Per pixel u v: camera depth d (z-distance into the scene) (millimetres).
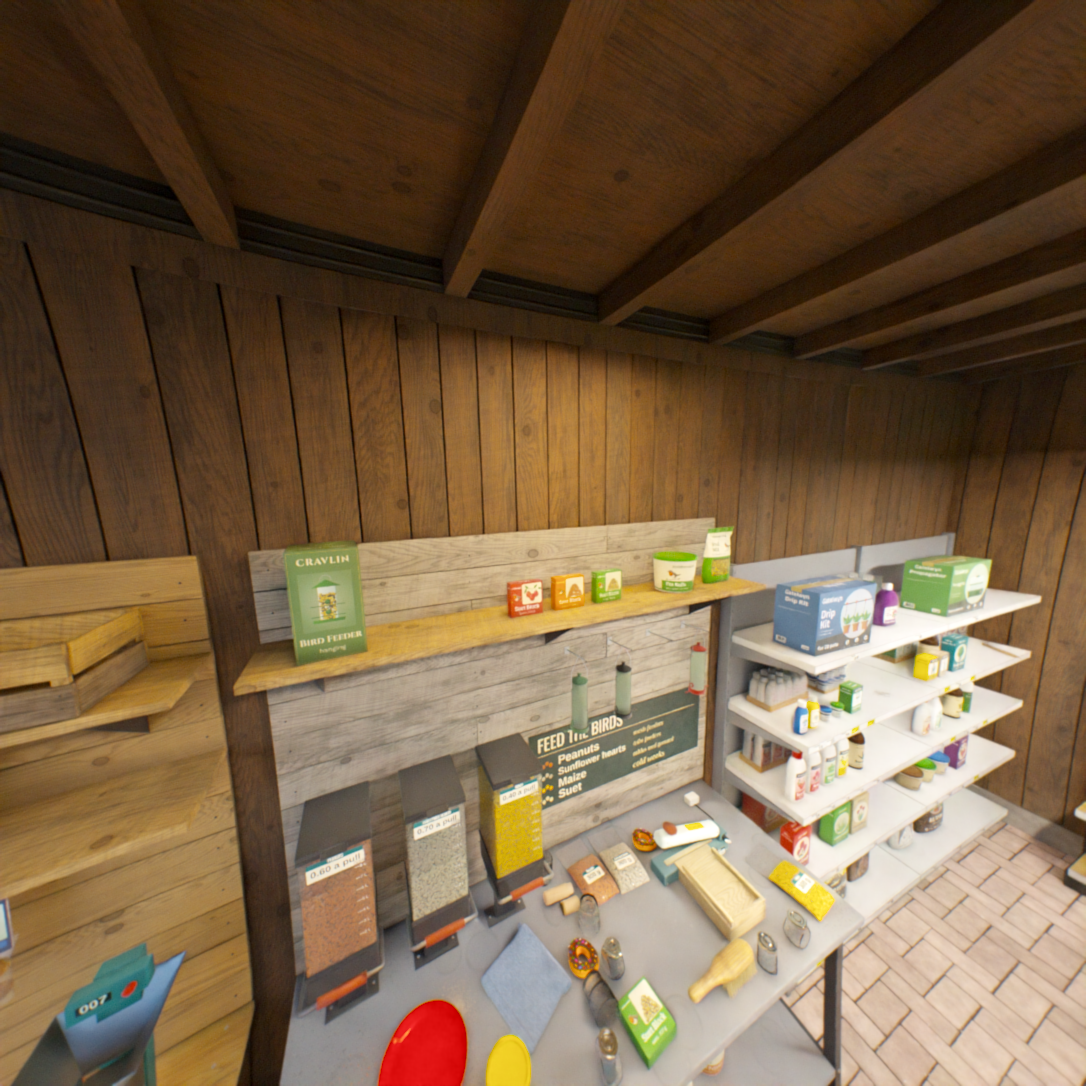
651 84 739
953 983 2020
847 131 771
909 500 2693
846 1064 1751
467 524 1389
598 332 1507
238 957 1244
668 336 1660
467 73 712
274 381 1096
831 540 2377
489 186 840
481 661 1459
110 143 871
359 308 1157
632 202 1016
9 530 933
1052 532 2573
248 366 1068
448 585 1365
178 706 1086
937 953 2127
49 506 953
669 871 1586
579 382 1506
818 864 1940
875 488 2499
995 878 2510
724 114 802
